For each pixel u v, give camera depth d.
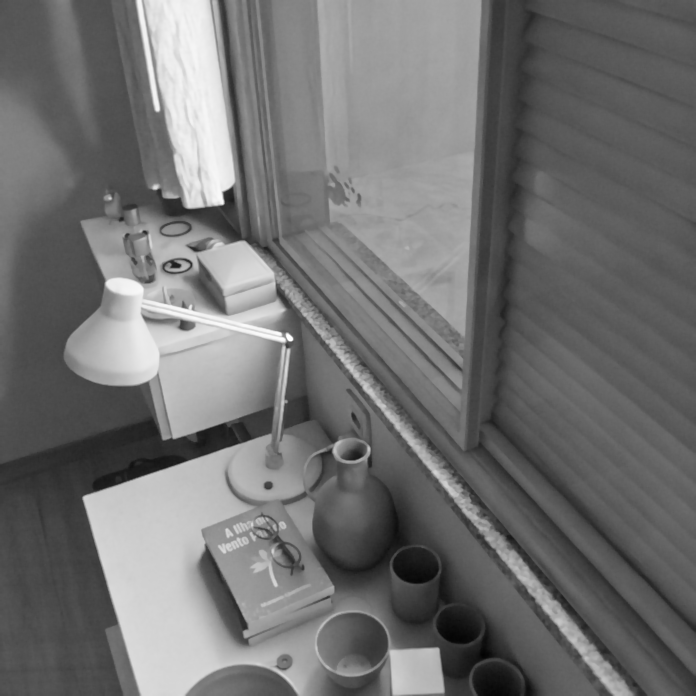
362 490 1.169
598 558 0.867
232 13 1.336
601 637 0.844
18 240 2.121
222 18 1.375
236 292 1.416
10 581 2.177
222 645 1.141
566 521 0.908
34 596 2.133
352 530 1.165
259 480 1.383
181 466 1.448
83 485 2.472
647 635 0.812
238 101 1.448
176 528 1.327
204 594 1.215
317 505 1.201
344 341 1.310
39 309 2.249
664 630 0.791
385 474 1.294
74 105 2.005
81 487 2.465
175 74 1.302
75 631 2.038
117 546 1.300
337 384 1.389
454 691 1.067
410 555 1.171
